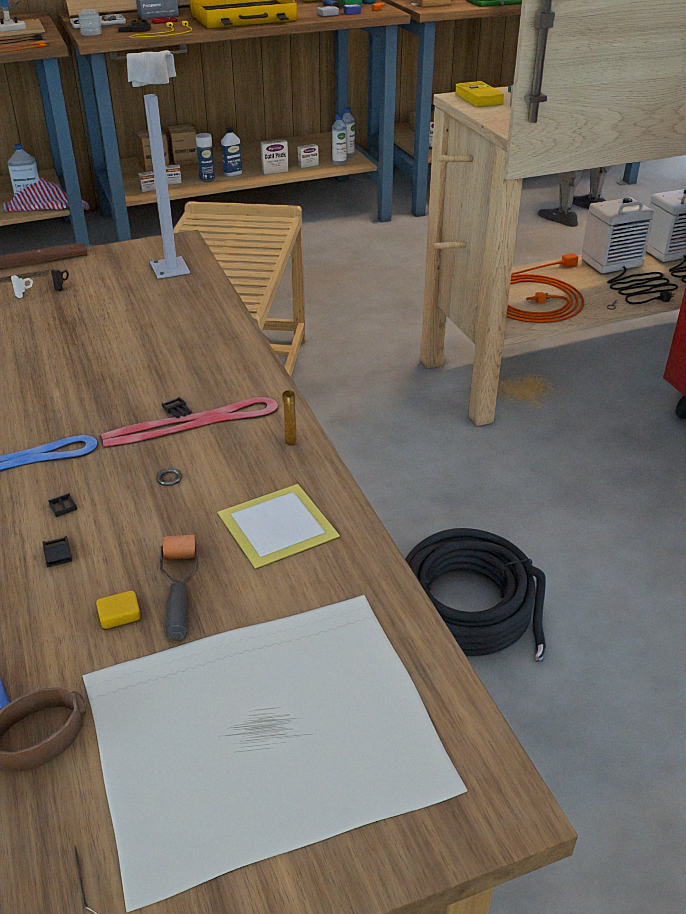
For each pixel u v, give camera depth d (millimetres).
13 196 3714
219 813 922
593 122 2312
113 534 1260
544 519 2482
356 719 1015
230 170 3854
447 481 2613
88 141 4002
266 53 4062
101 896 854
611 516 2491
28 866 877
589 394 2969
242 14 3348
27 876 869
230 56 4012
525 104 2211
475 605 2230
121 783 949
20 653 1091
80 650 1095
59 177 3936
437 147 2643
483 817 920
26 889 859
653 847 1725
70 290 1841
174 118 4083
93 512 1297
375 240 3919
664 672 2063
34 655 1088
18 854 887
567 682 2042
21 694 1042
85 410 1500
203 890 860
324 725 1008
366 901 851
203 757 975
